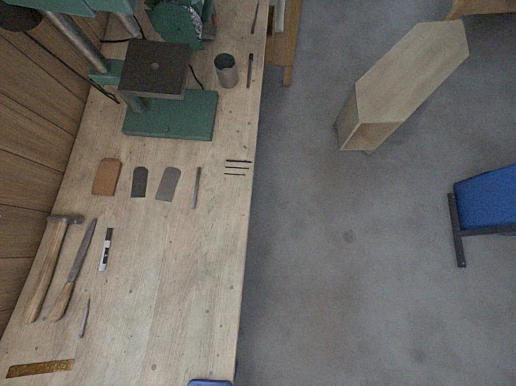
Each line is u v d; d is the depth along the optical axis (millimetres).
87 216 775
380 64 1450
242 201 788
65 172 814
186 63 654
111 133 852
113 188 787
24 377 667
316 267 1594
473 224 1556
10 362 676
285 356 1461
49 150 763
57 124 784
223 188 800
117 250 747
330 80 1981
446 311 1529
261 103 1925
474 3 1878
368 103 1381
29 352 680
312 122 1880
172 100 856
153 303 707
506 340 1495
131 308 704
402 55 1465
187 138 833
